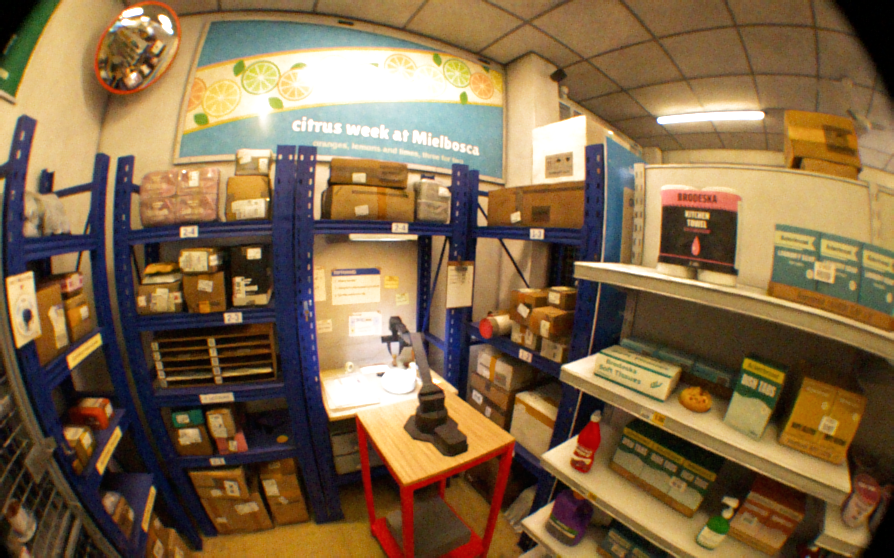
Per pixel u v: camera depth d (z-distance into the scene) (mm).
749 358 421
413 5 1257
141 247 1112
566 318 1093
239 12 1009
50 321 367
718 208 471
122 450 983
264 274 1116
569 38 1421
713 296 463
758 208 530
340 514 1517
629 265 882
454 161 1915
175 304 951
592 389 758
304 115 1409
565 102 2309
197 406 1071
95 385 877
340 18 1327
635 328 978
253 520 1225
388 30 1491
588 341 1019
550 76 1806
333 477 1418
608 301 1016
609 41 1325
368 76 1517
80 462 346
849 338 166
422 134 1769
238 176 994
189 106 1065
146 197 806
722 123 1765
